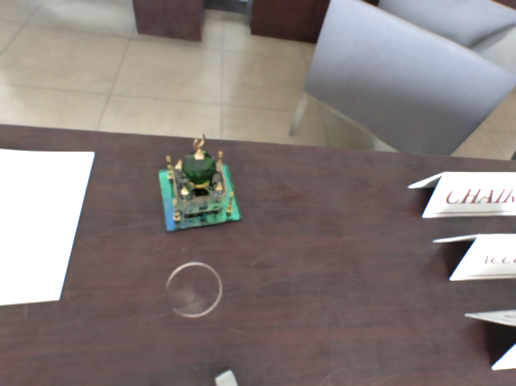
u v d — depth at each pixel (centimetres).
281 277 37.0
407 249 42.8
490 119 214.1
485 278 42.1
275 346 32.2
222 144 48.6
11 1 193.7
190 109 163.5
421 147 121.6
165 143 46.6
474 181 44.6
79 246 34.8
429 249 43.5
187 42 203.1
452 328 36.9
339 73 124.2
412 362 33.7
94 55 176.7
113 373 28.3
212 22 225.9
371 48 110.8
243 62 200.6
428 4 139.3
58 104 148.4
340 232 42.5
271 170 47.1
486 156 186.6
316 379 31.0
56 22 189.4
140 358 29.3
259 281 36.2
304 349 32.5
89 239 35.5
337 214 44.3
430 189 51.1
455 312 38.3
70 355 28.5
